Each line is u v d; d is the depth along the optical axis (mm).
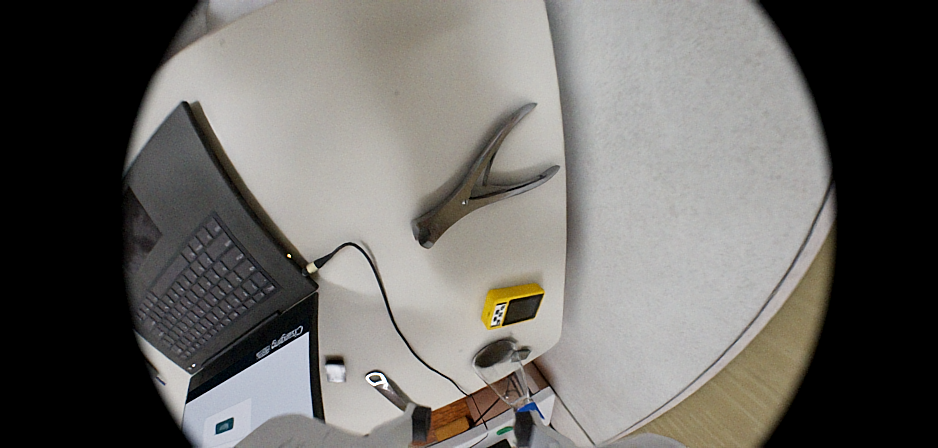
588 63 212
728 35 75
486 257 304
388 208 222
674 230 201
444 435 1942
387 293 261
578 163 311
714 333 170
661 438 58
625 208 261
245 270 160
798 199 72
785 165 76
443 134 216
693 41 103
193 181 110
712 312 171
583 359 539
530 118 247
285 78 133
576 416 785
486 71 205
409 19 155
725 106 106
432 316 307
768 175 92
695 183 161
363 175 199
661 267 233
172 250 112
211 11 111
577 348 552
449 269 286
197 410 106
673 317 230
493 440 783
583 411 680
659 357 268
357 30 142
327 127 168
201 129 104
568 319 544
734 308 144
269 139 147
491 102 221
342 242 214
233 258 151
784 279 90
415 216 239
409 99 188
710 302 173
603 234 319
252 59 110
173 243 111
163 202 96
